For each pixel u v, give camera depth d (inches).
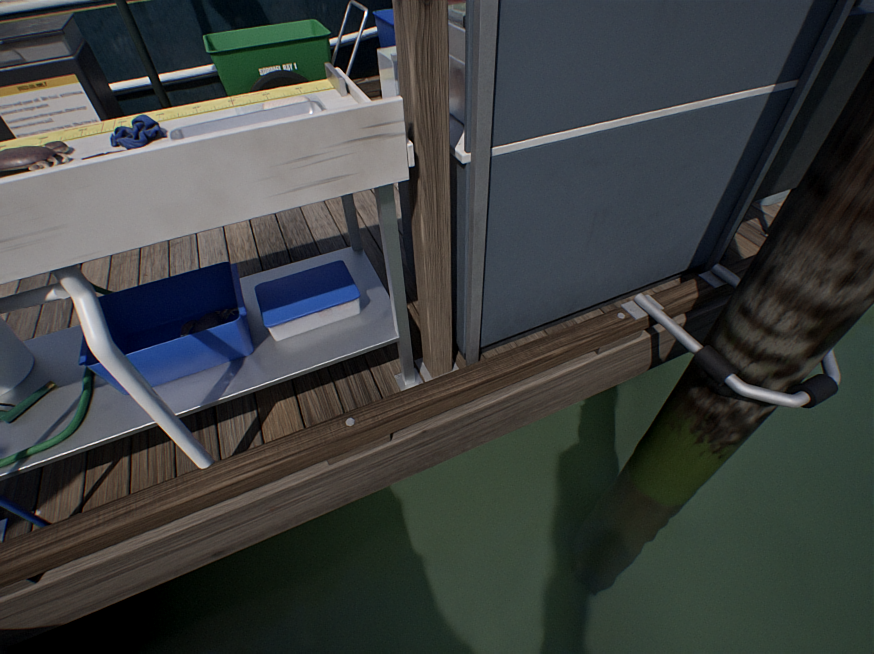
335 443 53.60
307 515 62.00
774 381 55.46
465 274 53.90
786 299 48.48
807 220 43.96
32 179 28.43
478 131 40.29
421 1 32.19
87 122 101.17
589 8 38.05
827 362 57.20
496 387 61.18
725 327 57.81
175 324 59.55
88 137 44.92
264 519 57.78
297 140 34.13
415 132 38.99
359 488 63.14
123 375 38.18
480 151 41.80
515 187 48.10
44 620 52.01
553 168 48.57
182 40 127.60
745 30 46.87
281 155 34.37
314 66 114.02
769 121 59.13
